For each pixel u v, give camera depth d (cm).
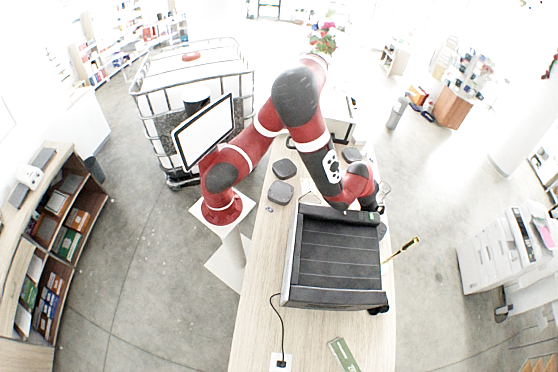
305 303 59.2
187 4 207.0
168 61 162.8
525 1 59.9
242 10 241.5
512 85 459.2
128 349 109.7
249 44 533.6
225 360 123.2
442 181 265.4
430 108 382.2
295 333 68.7
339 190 60.7
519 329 121.8
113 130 263.7
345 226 77.9
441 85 367.2
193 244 179.3
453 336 135.7
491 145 323.9
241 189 221.8
